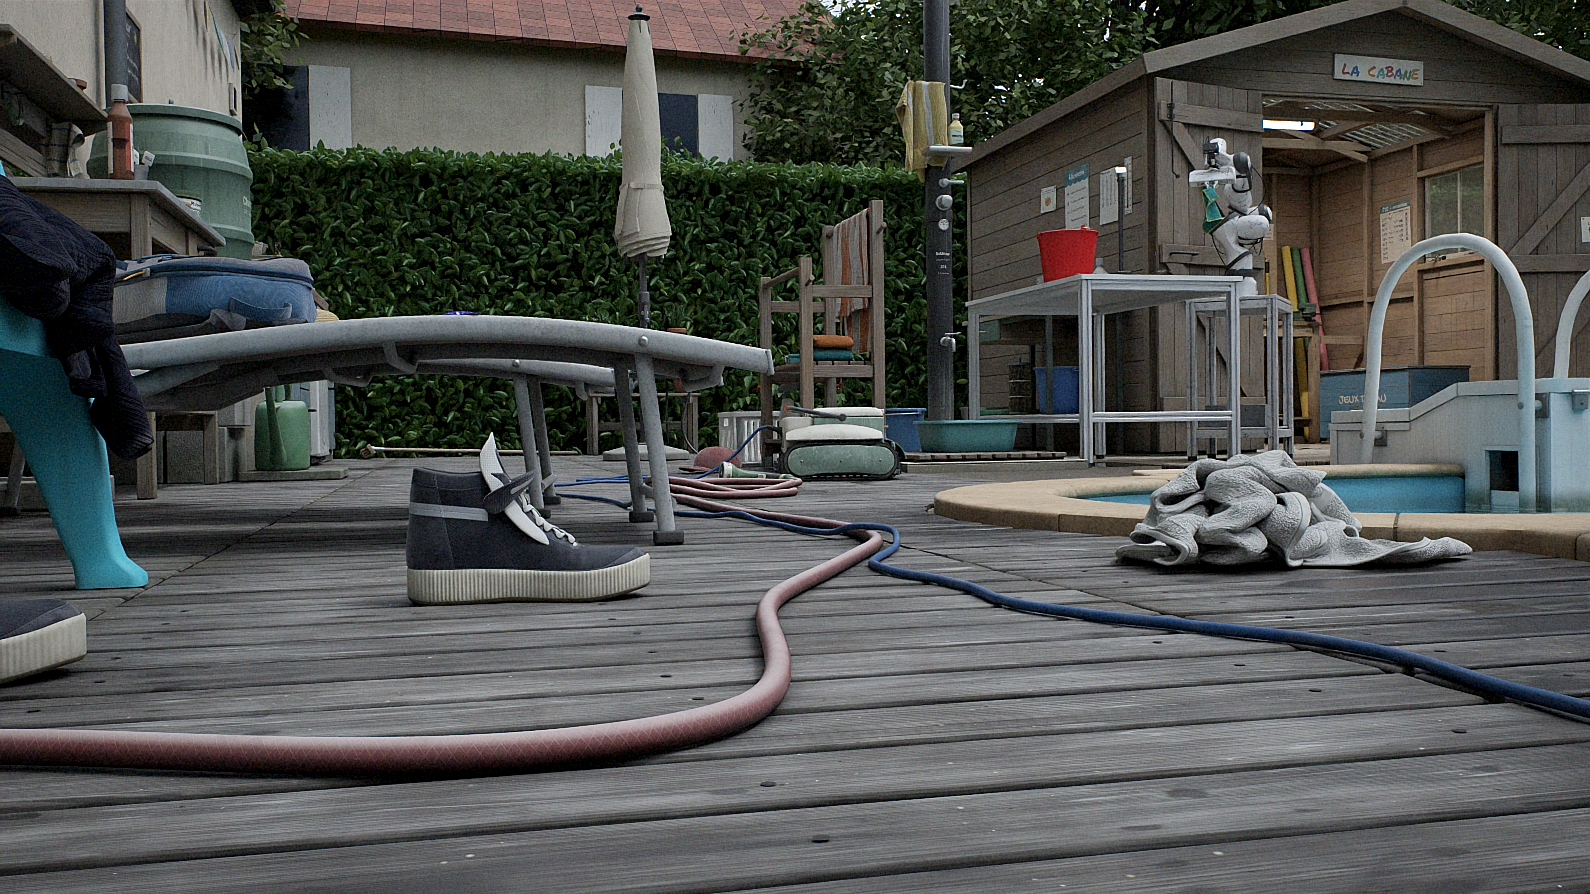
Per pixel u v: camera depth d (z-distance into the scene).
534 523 1.382
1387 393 8.551
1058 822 0.596
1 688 0.945
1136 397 7.216
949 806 0.621
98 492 1.545
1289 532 1.568
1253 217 6.100
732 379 9.662
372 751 0.682
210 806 0.639
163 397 2.260
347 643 1.126
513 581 1.366
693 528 2.352
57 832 0.602
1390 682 0.900
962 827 0.591
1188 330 6.062
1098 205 7.600
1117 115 7.367
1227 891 0.505
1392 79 7.388
